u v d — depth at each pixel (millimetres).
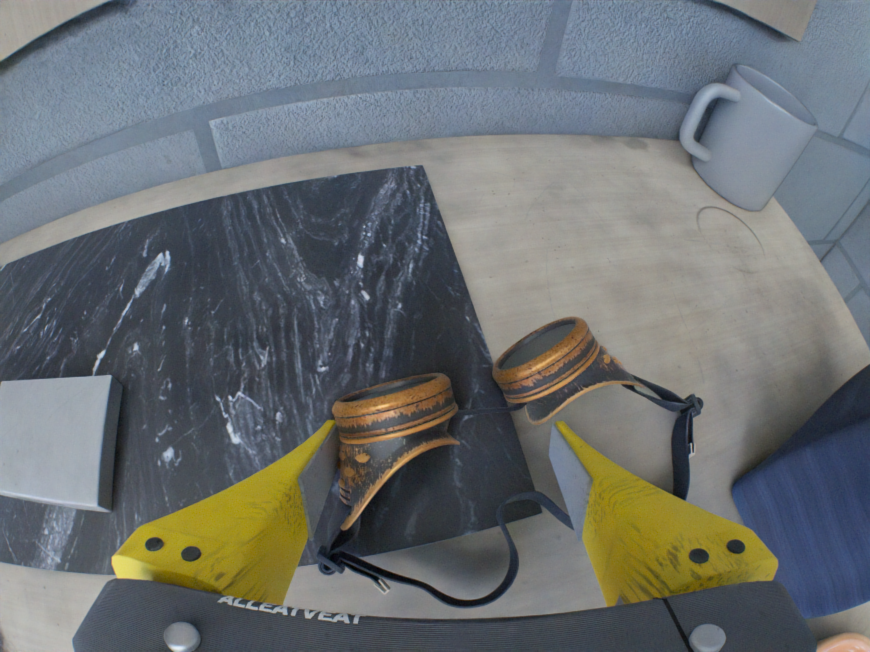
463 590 145
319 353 188
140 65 174
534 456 176
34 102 151
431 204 242
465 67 246
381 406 132
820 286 256
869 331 560
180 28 167
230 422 167
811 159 386
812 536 119
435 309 205
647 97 291
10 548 111
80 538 127
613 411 189
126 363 174
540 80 266
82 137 191
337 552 146
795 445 137
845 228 574
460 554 153
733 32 234
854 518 98
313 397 177
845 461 107
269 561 85
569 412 187
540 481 170
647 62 259
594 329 211
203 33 176
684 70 267
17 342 168
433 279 214
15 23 90
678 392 197
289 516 101
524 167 273
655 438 183
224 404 171
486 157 275
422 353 193
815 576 115
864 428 100
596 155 292
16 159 172
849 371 216
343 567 128
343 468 140
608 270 233
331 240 222
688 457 164
